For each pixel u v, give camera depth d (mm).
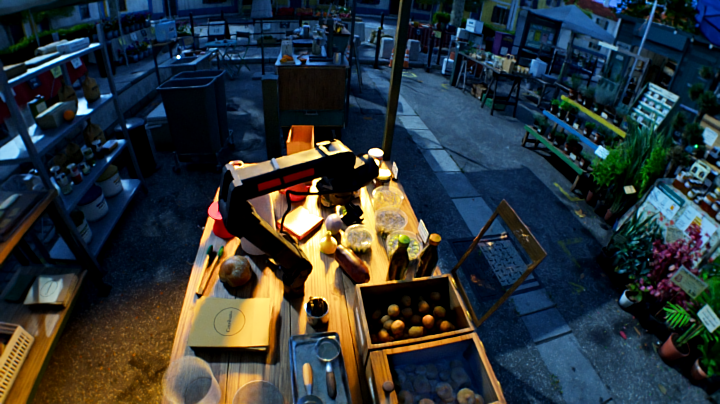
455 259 2127
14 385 755
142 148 2450
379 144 3490
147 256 1833
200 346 636
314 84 2826
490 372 547
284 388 598
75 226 1395
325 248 946
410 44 7015
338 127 3227
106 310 1434
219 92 2592
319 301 720
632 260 1742
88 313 1383
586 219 2652
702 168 1757
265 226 629
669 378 1266
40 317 1052
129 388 1120
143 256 1826
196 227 2133
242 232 567
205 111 2370
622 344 1517
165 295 1616
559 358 1481
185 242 1995
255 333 671
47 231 1822
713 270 1459
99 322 1359
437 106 4831
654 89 3294
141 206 2239
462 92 5728
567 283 1969
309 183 1246
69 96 1527
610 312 1739
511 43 6764
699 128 1757
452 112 4676
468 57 5212
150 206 2254
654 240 1781
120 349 1270
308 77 2773
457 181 2997
